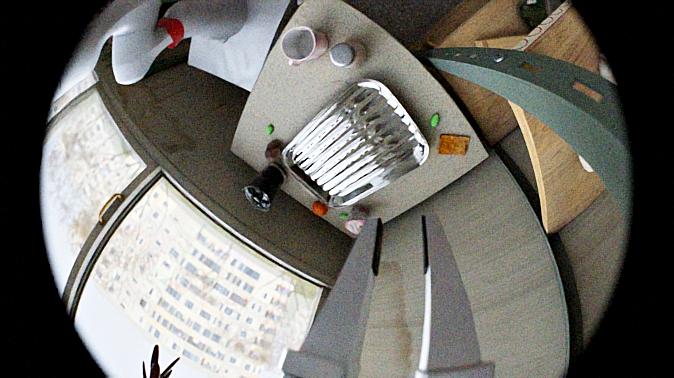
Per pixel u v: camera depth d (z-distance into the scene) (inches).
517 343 4.22
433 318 2.03
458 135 14.07
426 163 16.81
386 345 12.18
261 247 21.08
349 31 10.97
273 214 24.29
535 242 7.25
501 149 13.90
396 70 12.25
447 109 12.99
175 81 22.34
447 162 16.07
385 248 22.07
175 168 17.93
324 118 16.26
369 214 23.22
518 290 6.64
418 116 14.20
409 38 31.90
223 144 24.36
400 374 8.87
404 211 21.54
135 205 13.51
